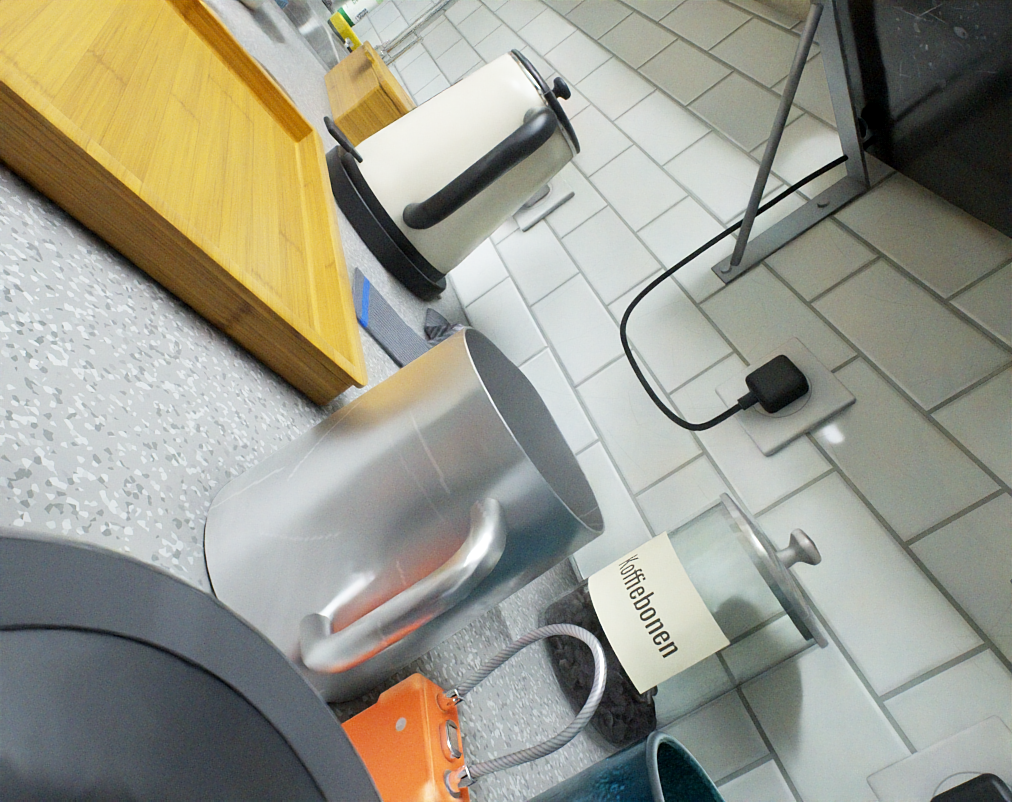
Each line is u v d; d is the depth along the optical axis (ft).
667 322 2.272
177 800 0.198
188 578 0.667
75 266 0.801
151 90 1.253
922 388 1.717
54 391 0.660
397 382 0.705
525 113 2.052
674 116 2.852
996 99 1.472
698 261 2.346
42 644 0.191
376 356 1.559
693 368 2.118
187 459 0.771
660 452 2.019
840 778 1.385
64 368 0.689
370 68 3.022
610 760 0.746
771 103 2.581
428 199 1.930
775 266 2.162
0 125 0.767
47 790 0.171
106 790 0.183
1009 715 1.305
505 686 1.132
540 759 1.085
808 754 1.434
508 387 0.901
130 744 0.196
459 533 0.638
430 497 0.635
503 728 1.040
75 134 0.790
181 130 1.265
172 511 0.702
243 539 0.684
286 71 2.632
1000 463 1.538
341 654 0.561
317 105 2.777
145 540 0.648
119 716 0.198
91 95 1.035
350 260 1.842
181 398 0.828
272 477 0.712
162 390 0.805
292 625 0.663
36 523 0.559
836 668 1.491
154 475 0.710
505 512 0.634
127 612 0.219
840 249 2.068
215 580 0.681
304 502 0.671
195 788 0.205
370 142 2.162
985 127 1.556
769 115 2.551
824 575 1.604
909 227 1.984
